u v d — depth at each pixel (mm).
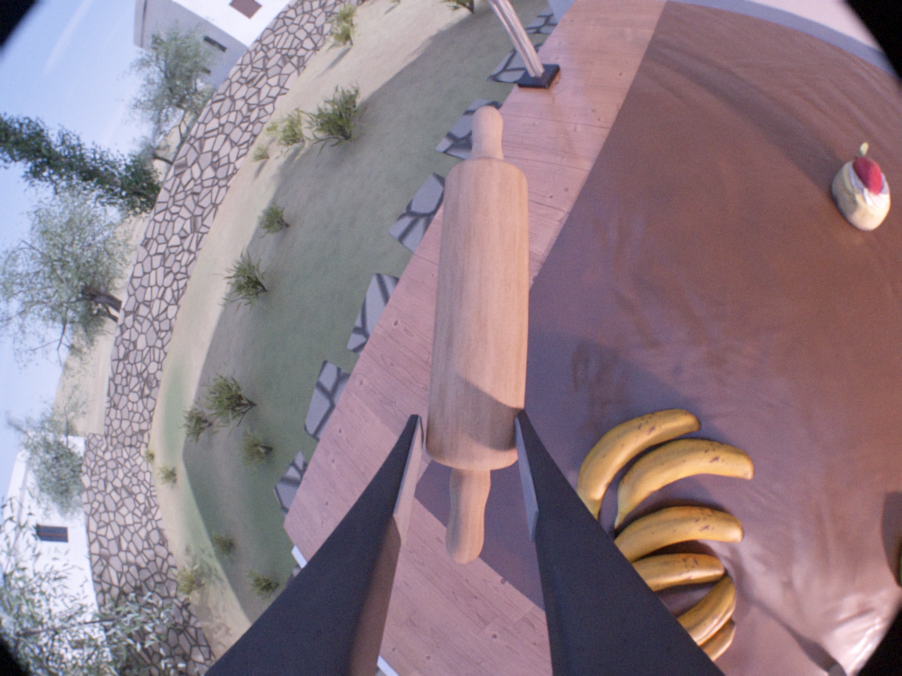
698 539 226
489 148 148
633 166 332
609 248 338
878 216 122
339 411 525
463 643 327
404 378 463
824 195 185
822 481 161
